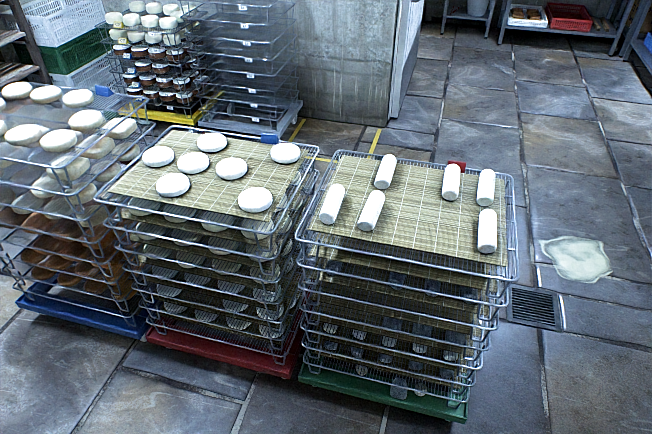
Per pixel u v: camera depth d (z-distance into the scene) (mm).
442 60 4684
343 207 1398
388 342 1605
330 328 1580
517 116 3752
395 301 1527
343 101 3567
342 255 1391
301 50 3391
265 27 3355
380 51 3240
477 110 3829
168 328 1840
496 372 1969
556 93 4084
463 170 1543
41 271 2029
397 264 1362
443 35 5254
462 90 4127
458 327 1446
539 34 5292
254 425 1794
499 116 3748
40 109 1829
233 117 3737
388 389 1750
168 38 3019
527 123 3659
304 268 1504
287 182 1499
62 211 1563
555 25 4823
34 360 2013
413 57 4206
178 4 3426
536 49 4921
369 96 3479
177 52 3141
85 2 3393
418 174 1533
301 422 1803
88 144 1621
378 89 3423
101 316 2015
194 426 1790
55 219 1825
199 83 3383
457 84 4232
